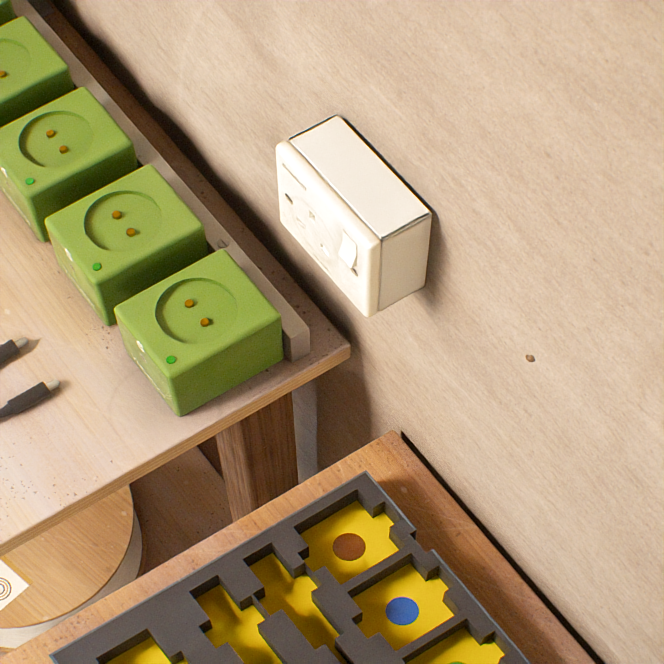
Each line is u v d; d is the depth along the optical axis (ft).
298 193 2.778
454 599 3.320
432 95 2.400
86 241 3.375
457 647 3.347
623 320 2.298
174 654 3.263
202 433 3.426
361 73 2.585
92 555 5.180
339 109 2.775
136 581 3.443
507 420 2.987
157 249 3.368
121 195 3.451
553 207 2.274
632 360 2.353
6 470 3.362
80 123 3.547
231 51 3.080
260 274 3.445
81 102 3.556
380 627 3.371
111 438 3.399
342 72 2.654
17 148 3.496
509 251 2.510
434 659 3.334
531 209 2.345
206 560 3.467
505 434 3.043
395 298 2.879
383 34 2.415
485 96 2.244
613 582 3.007
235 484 4.417
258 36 2.898
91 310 3.552
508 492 3.240
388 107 2.575
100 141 3.502
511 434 3.013
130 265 3.352
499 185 2.392
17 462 3.371
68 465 3.368
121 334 3.396
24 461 3.372
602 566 3.008
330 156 2.723
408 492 3.545
